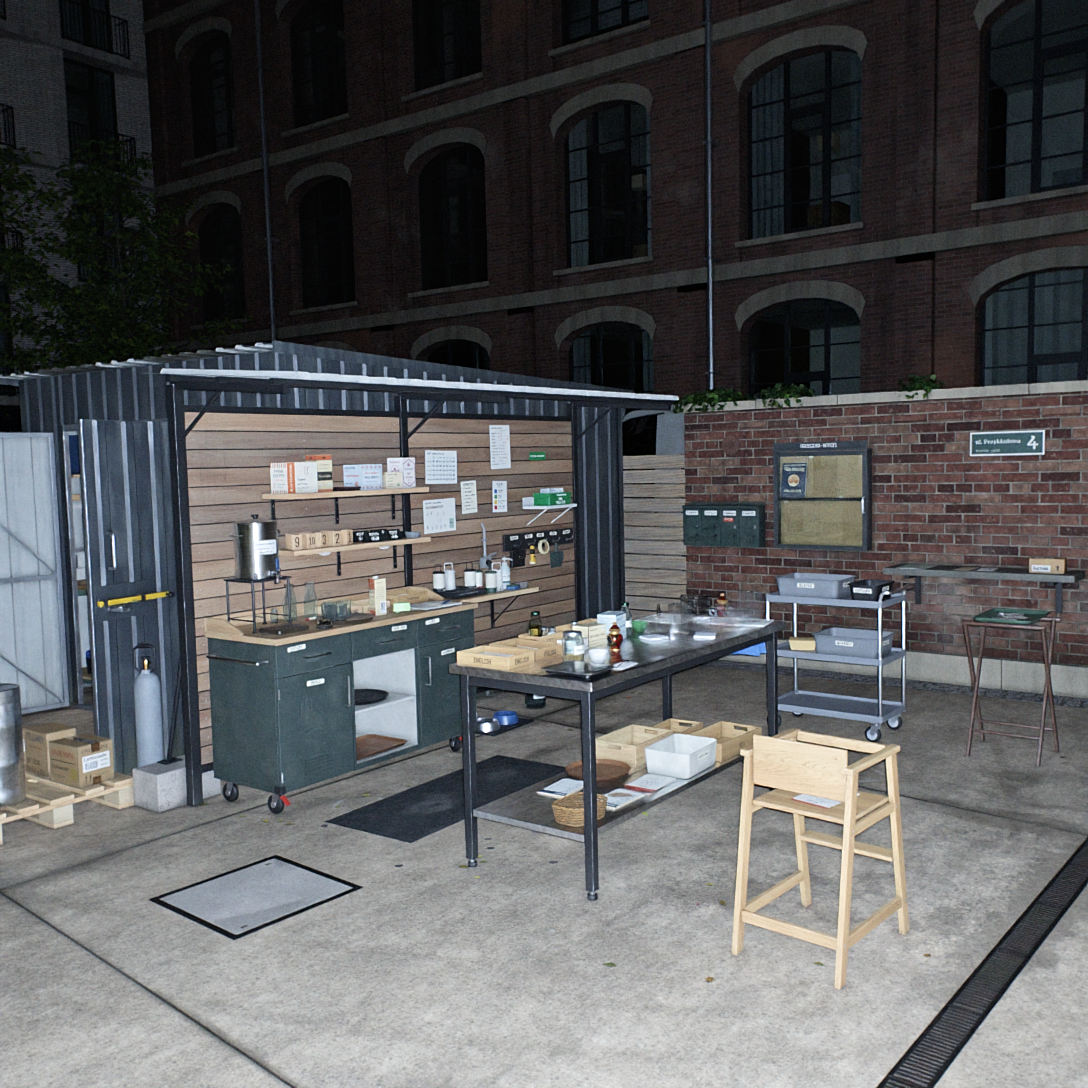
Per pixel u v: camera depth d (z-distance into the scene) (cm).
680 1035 334.5
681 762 508.0
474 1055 326.1
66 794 550.2
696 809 544.8
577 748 663.8
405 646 608.3
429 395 668.7
